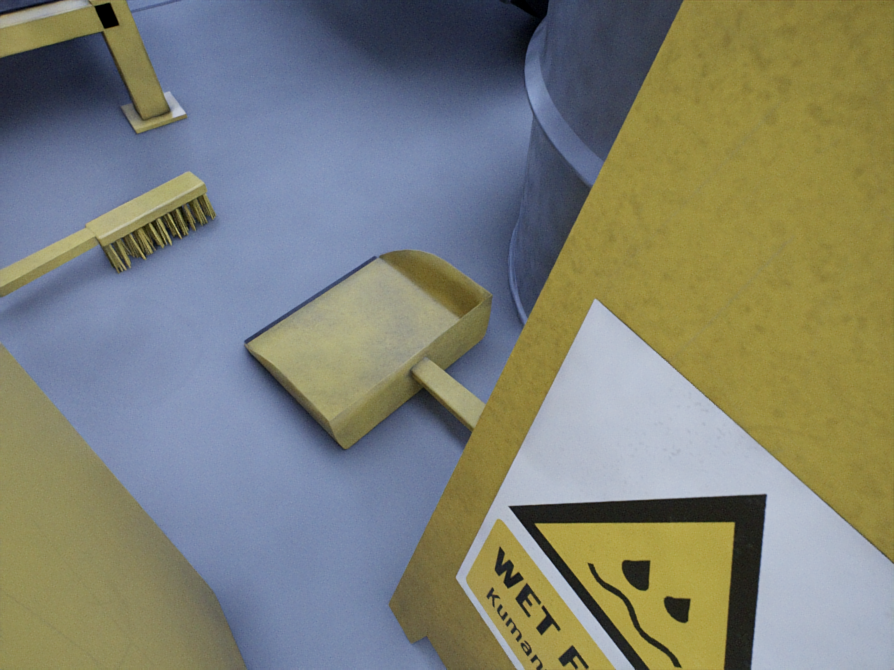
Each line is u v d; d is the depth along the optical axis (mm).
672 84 170
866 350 150
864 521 163
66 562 206
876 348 148
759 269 166
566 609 299
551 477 275
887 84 130
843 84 136
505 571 339
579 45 463
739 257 169
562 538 283
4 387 235
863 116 135
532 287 697
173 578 373
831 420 162
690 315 188
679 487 213
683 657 239
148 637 257
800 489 175
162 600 315
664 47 168
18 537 178
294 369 702
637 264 199
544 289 240
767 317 168
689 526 215
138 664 226
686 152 173
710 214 172
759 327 171
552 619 313
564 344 241
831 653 184
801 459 173
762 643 204
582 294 224
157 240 828
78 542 229
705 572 216
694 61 163
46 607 172
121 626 229
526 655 350
